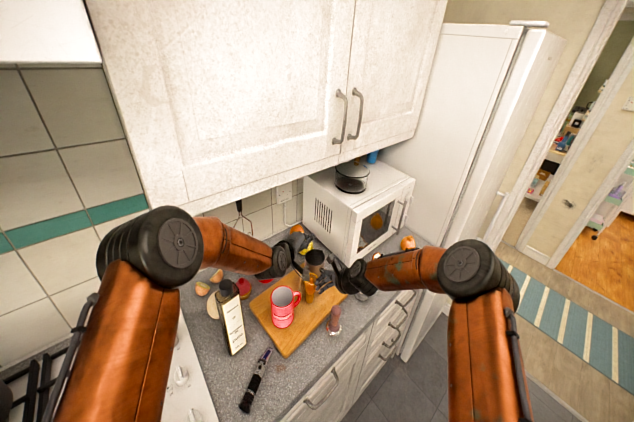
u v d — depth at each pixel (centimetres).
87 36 26.1
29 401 58.7
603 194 212.6
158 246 28.1
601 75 420.4
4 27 22.5
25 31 23.4
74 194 62.7
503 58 83.1
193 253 32.5
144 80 39.8
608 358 182.6
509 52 81.5
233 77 49.2
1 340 64.1
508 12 125.1
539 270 252.1
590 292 233.8
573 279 245.5
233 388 67.4
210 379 68.7
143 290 26.3
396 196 108.9
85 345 23.2
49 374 64.9
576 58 111.3
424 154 114.3
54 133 56.2
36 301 66.1
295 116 63.5
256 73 52.1
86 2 32.6
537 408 153.1
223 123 51.4
